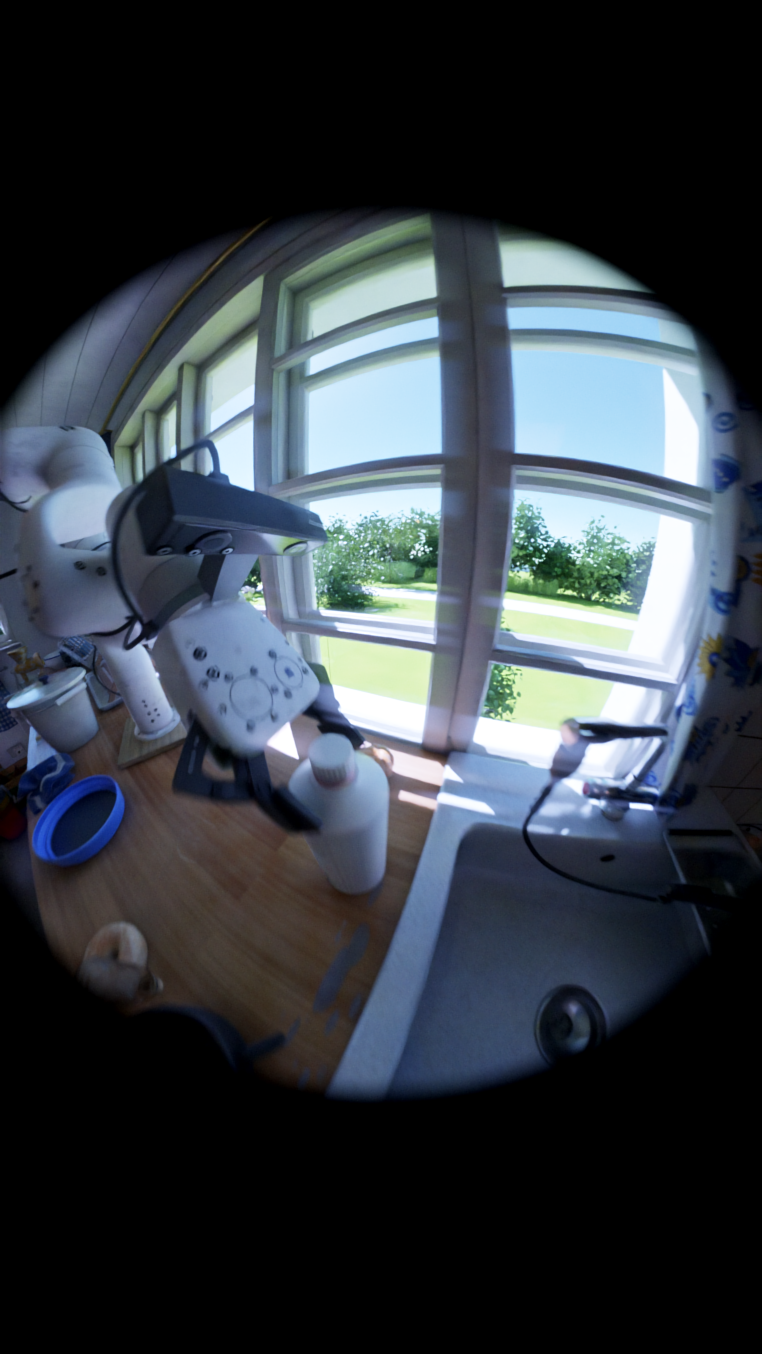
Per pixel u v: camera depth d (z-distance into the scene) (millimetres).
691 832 161
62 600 90
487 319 142
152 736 395
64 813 191
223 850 241
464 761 399
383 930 173
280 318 214
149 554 69
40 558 74
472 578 307
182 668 109
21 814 449
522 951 190
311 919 180
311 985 115
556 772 177
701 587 176
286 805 121
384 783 170
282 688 157
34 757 257
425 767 408
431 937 157
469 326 154
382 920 184
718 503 102
